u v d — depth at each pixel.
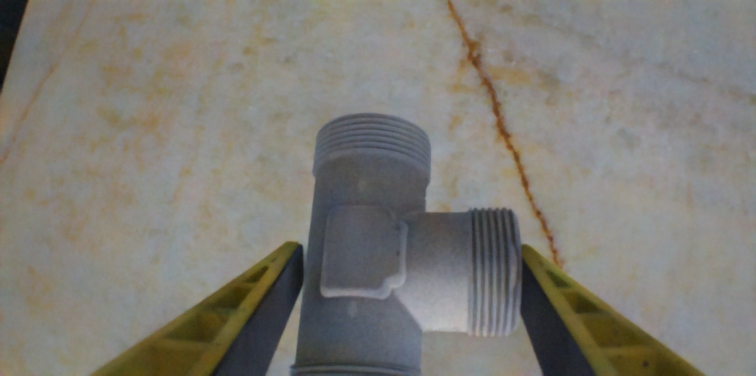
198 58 0.506
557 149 0.440
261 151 0.475
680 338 0.392
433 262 0.145
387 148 0.162
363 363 0.134
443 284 0.144
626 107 0.439
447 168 0.449
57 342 0.464
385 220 0.150
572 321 0.105
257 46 0.499
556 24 0.464
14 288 0.483
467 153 0.450
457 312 0.145
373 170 0.159
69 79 0.526
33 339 0.468
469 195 0.442
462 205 0.441
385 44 0.482
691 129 0.427
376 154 0.161
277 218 0.460
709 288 0.396
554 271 0.136
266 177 0.469
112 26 0.532
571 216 0.426
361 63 0.481
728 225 0.405
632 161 0.429
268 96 0.486
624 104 0.440
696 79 0.435
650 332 0.397
